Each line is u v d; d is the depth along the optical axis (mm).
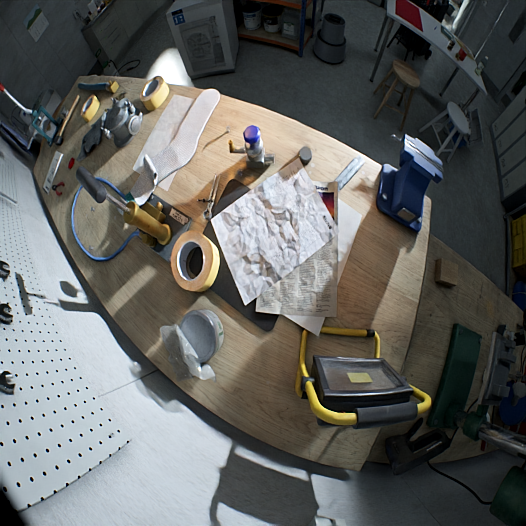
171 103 647
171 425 328
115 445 166
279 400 424
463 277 529
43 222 512
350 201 539
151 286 493
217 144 591
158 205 511
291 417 412
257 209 532
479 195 1508
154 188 563
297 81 1810
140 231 523
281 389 431
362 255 504
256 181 557
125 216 354
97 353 334
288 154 576
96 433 153
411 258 496
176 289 491
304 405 419
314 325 453
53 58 1123
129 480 140
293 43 1836
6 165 322
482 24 1398
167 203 541
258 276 492
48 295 295
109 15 1521
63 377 172
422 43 1792
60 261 470
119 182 577
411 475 359
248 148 494
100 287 489
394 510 222
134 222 362
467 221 1441
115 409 248
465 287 520
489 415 355
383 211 524
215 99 632
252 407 420
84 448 111
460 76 2030
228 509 197
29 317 167
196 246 508
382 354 440
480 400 253
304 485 320
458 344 447
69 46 1320
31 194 531
